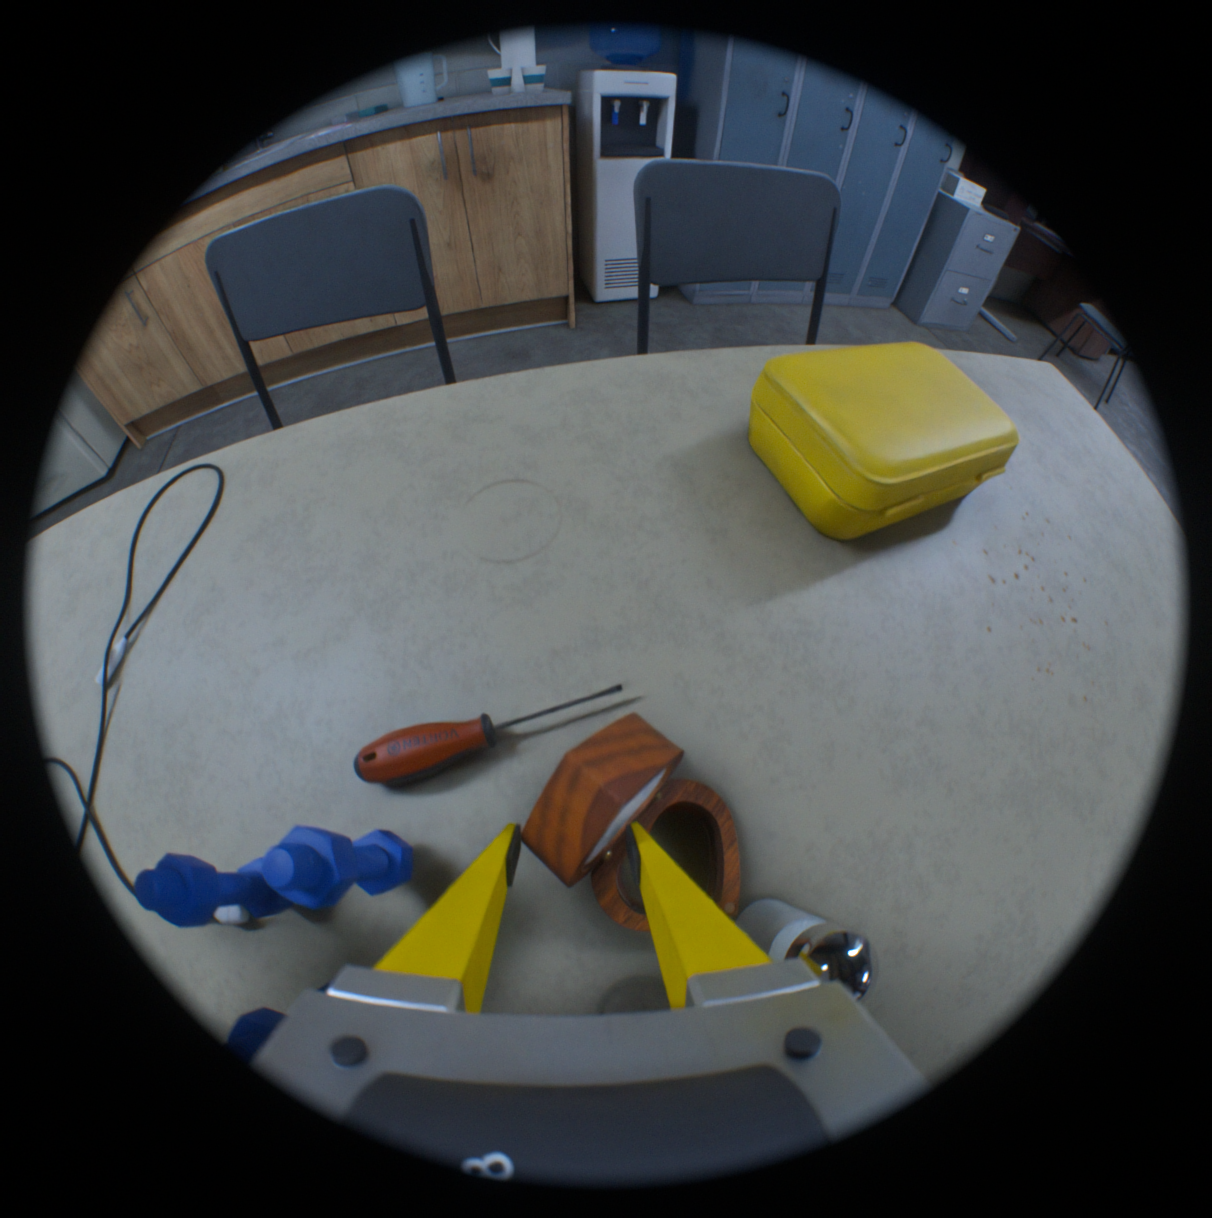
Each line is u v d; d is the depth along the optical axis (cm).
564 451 33.8
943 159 123.0
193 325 116.9
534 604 27.5
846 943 12.1
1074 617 27.7
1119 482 36.9
